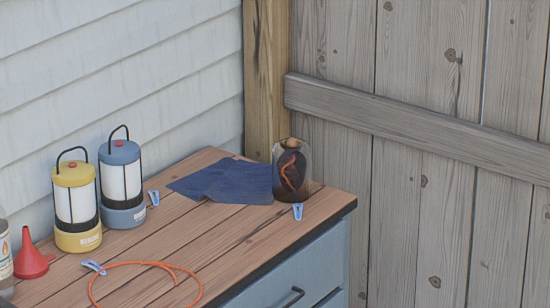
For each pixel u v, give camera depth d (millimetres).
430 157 3013
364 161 3142
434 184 3034
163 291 2517
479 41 2813
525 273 2964
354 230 3244
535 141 2808
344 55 3061
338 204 2836
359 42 3019
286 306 2660
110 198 2715
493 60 2810
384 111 2999
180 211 2809
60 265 2605
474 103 2881
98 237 2661
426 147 2961
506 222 2946
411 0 2885
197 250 2659
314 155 3236
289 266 2696
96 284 2540
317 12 3064
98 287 2530
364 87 3059
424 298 3182
